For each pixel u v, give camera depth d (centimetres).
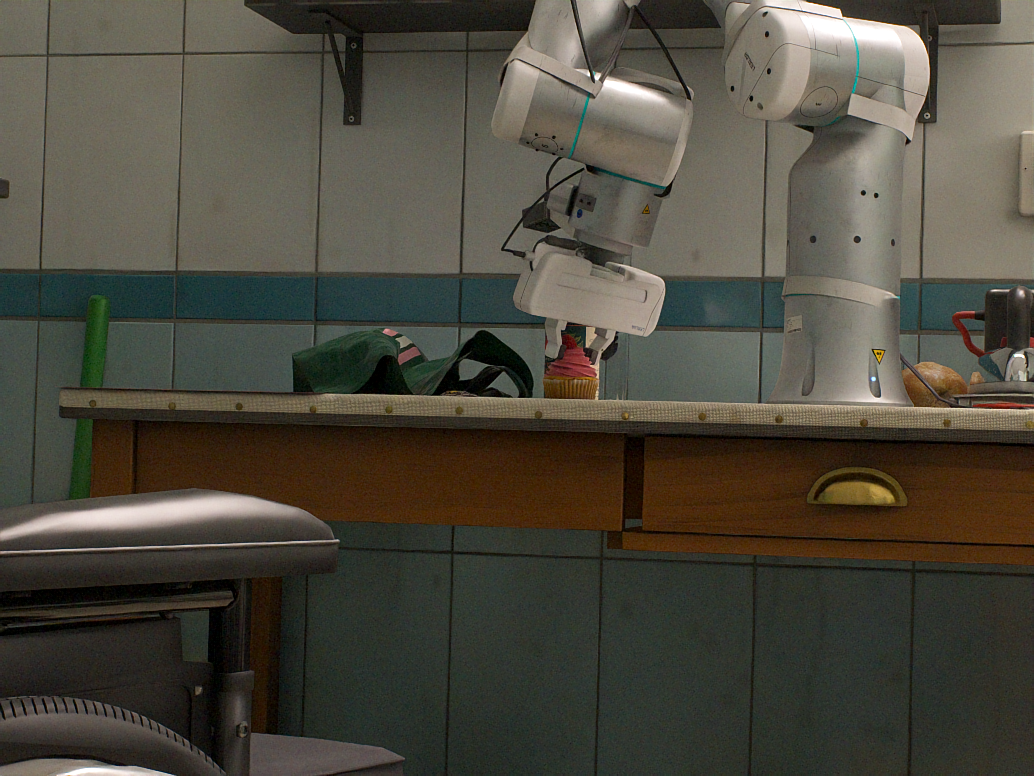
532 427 243.6
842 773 292.6
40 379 319.4
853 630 292.9
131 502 123.9
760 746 295.0
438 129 307.6
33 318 320.1
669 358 299.5
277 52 313.3
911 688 291.2
